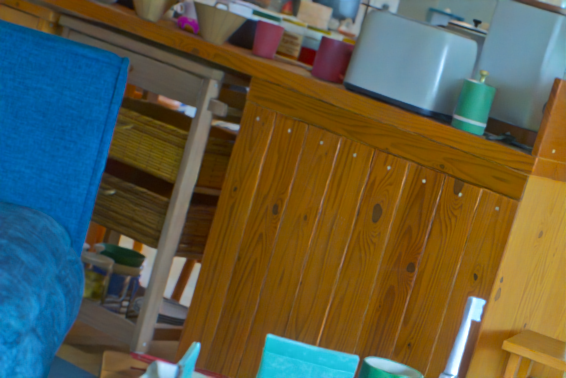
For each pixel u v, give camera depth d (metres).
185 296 5.157
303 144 3.681
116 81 2.407
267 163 3.732
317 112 3.655
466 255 3.440
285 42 4.164
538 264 3.525
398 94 3.562
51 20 4.105
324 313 3.638
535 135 3.600
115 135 3.990
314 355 1.988
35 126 2.392
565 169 3.457
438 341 3.474
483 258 3.417
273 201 3.721
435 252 3.482
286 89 3.703
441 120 3.618
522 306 3.532
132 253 4.394
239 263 3.772
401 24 3.567
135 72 3.953
